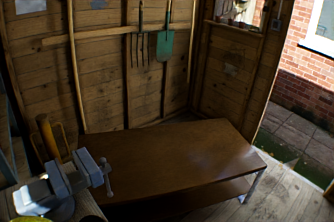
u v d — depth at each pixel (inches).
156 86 82.08
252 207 57.68
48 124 49.27
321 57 91.11
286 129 97.39
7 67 40.47
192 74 93.19
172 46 72.80
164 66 79.50
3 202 16.38
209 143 55.64
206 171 46.79
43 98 51.64
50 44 43.84
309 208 56.76
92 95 63.40
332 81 90.38
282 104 118.32
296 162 76.41
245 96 75.78
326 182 66.85
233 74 78.59
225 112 88.02
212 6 72.76
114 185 40.71
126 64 65.42
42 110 52.89
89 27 51.97
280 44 58.75
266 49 64.70
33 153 55.92
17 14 36.52
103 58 60.05
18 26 38.12
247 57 71.42
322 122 101.09
